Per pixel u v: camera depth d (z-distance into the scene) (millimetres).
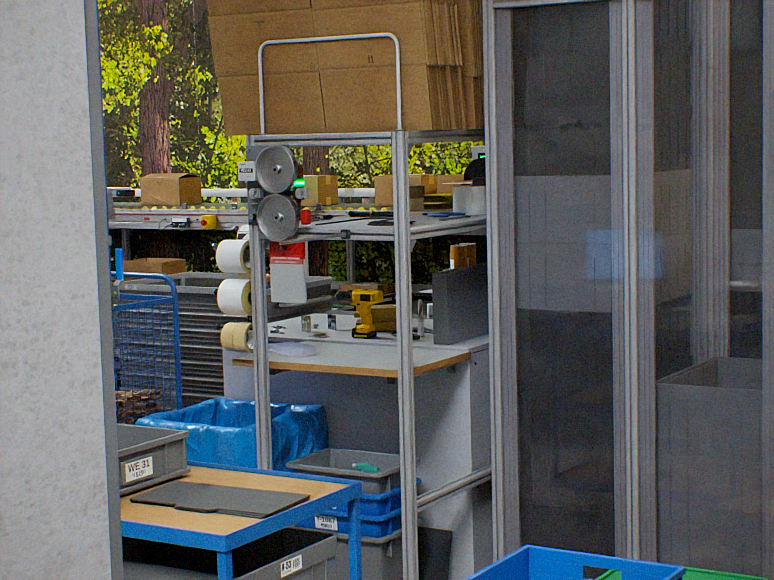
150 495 3647
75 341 1310
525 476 5209
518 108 5071
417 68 4767
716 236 5447
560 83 4980
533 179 5064
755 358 5479
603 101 4906
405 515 4875
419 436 5413
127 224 9178
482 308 5574
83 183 1312
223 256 5108
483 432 5383
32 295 1264
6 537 1248
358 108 4920
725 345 5473
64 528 1306
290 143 4957
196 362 7609
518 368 5173
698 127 5428
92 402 1331
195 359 7616
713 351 5487
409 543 4875
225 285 5135
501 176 5068
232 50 5121
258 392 5141
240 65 5120
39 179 1266
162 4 9606
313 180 8533
